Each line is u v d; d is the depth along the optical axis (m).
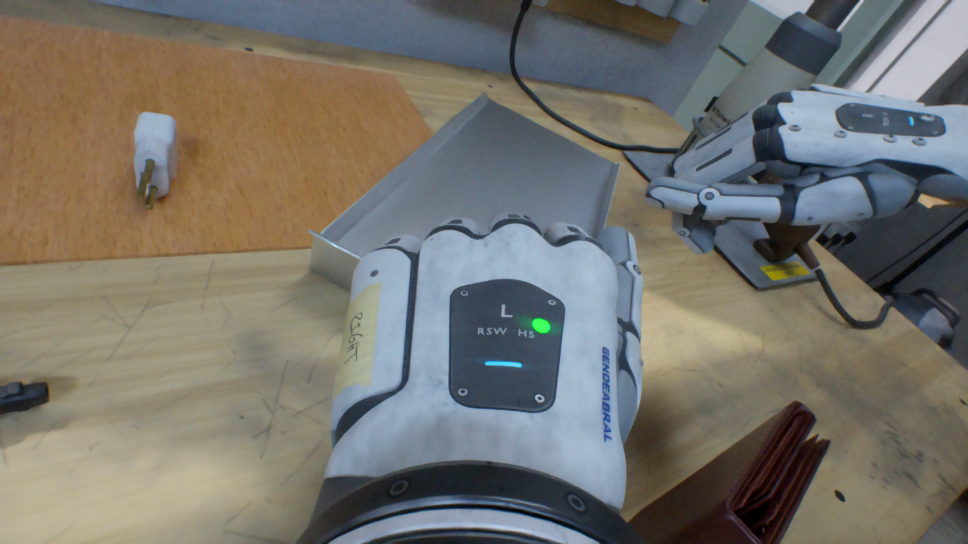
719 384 0.375
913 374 0.497
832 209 0.225
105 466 0.199
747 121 0.250
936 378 0.508
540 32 0.716
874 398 0.439
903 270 2.141
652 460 0.301
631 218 0.516
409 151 0.447
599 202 0.509
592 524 0.064
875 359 0.490
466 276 0.135
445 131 0.466
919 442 0.416
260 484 0.214
